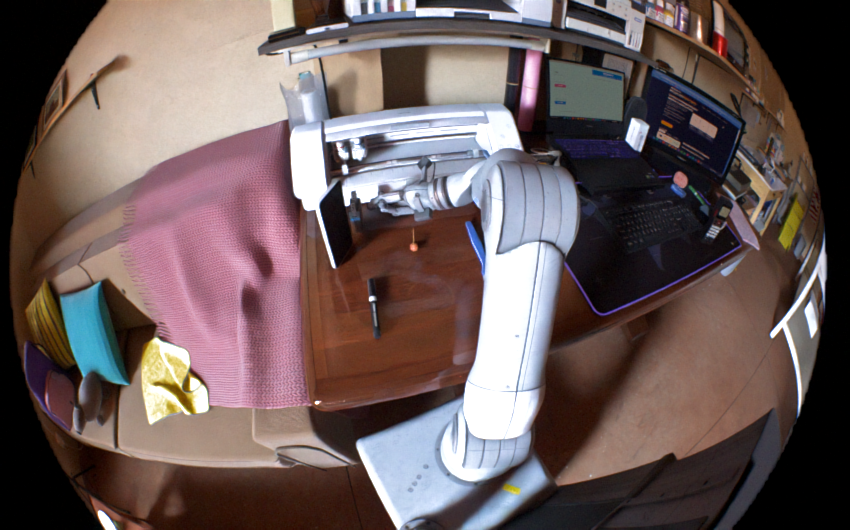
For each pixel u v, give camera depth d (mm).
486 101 1054
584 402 1138
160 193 685
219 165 723
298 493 921
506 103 985
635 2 473
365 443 526
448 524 420
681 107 783
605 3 492
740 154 1262
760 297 1365
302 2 506
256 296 748
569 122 868
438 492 463
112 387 681
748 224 745
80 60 303
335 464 839
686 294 1455
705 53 634
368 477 987
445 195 560
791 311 870
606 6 499
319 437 565
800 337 786
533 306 284
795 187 1497
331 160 803
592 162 813
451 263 636
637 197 775
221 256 738
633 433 1006
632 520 157
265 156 728
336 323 552
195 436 645
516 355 299
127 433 588
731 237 694
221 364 730
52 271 582
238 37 650
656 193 815
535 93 908
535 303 283
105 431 558
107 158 702
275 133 811
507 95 961
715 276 1533
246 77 764
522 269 276
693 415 983
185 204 691
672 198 766
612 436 1018
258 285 758
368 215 732
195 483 863
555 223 257
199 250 713
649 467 240
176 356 781
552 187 255
